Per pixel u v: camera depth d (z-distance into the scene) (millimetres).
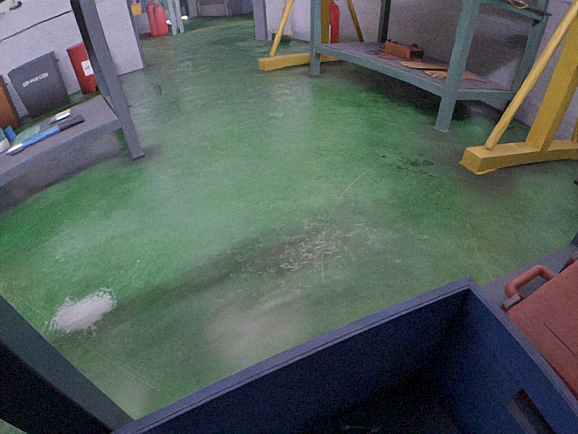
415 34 1387
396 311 250
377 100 1279
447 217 843
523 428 276
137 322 690
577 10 460
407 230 811
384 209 850
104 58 678
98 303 720
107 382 629
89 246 818
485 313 259
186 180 941
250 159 987
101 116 913
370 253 769
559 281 395
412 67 1091
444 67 1147
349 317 685
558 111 826
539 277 506
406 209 853
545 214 886
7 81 1393
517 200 909
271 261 758
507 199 907
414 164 974
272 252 771
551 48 595
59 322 702
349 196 877
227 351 653
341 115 1170
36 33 1225
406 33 1425
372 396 381
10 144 929
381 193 887
